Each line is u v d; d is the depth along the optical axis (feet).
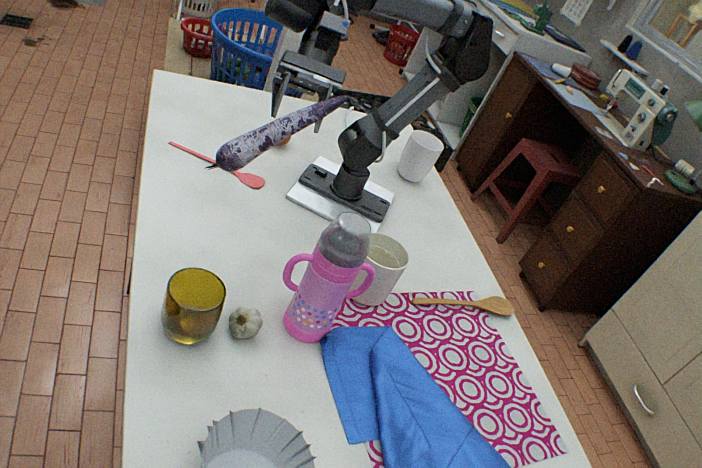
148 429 2.015
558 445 2.696
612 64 9.075
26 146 6.509
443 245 3.687
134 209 6.413
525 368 3.058
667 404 6.046
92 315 5.121
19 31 8.485
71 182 6.347
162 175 3.170
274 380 2.405
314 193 3.539
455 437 2.474
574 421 6.406
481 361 2.969
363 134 3.258
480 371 2.908
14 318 4.755
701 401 5.648
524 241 9.222
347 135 3.361
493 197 10.008
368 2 2.693
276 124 2.614
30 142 6.591
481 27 2.837
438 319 3.103
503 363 3.020
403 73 12.754
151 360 2.247
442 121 11.196
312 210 3.428
